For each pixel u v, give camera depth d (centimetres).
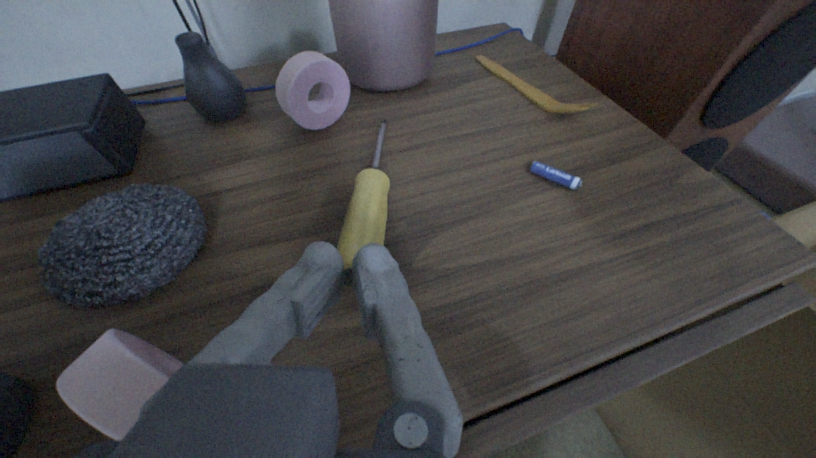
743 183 94.8
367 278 14.5
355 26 31.6
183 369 6.1
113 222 21.5
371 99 36.6
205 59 30.4
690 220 25.3
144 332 20.5
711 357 37.2
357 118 34.4
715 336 22.1
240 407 5.4
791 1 26.9
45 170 26.2
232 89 32.6
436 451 7.9
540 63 41.1
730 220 25.2
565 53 48.1
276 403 5.5
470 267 23.0
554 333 20.0
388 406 17.7
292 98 28.9
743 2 28.0
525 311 20.9
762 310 23.2
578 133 32.2
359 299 15.1
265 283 22.5
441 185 28.1
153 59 42.9
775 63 32.9
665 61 35.3
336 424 6.4
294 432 5.1
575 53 46.4
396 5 29.8
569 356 19.2
